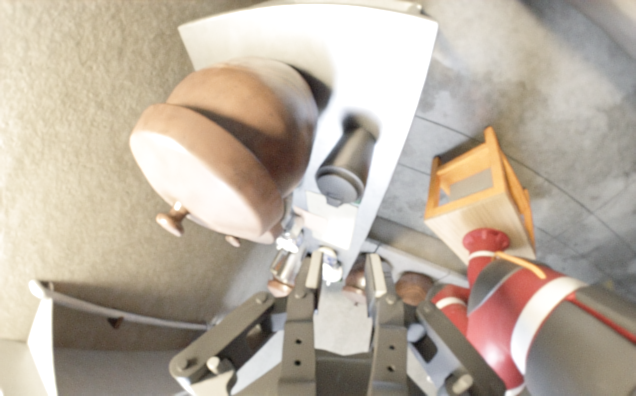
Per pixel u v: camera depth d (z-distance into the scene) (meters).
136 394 0.335
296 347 0.070
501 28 0.288
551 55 0.227
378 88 0.272
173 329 0.700
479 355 0.056
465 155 0.680
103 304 0.394
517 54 0.317
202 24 0.263
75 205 0.285
